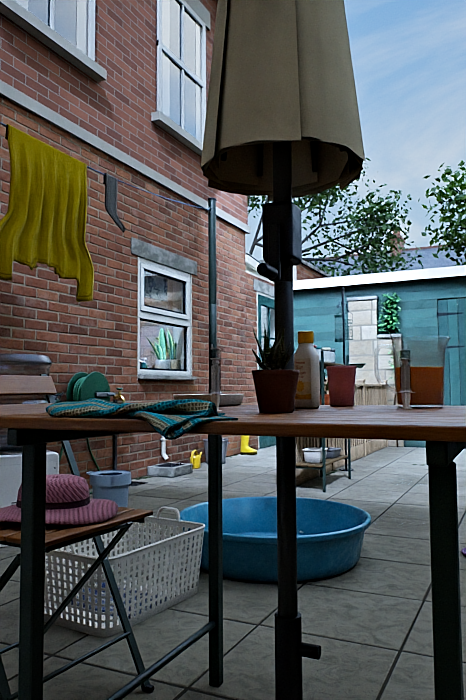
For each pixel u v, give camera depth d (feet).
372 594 7.331
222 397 4.777
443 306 25.363
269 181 4.402
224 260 22.748
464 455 22.362
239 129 3.517
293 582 3.709
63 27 14.980
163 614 6.727
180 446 19.379
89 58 15.419
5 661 5.592
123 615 5.193
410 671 5.331
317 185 4.301
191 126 20.761
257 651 5.756
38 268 13.938
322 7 3.623
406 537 10.136
